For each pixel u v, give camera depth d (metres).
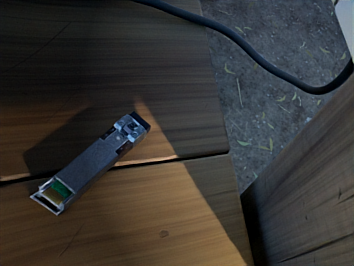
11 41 0.176
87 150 0.163
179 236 0.174
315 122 0.140
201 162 0.197
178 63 0.218
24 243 0.143
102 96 0.186
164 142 0.192
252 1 1.516
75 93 0.179
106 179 0.169
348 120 0.120
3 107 0.161
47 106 0.169
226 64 1.306
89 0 0.206
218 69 1.280
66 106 0.174
